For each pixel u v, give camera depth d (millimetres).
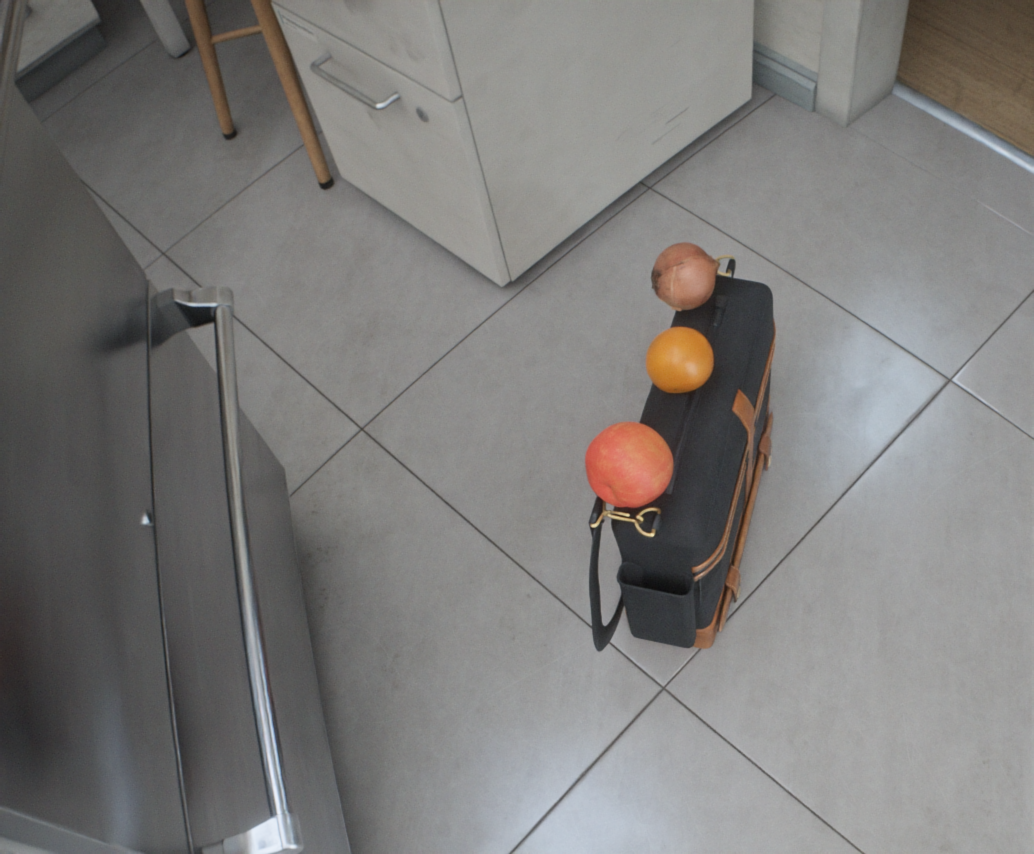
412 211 1441
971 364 1424
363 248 1509
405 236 1517
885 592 1290
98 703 604
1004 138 1611
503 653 1256
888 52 1539
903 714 1230
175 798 680
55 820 513
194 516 874
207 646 827
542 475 1350
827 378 1411
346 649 1257
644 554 1033
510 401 1395
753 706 1233
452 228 1389
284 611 1084
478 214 1294
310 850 938
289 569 1147
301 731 1025
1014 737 1220
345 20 1111
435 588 1289
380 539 1315
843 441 1372
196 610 823
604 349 1428
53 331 657
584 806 1186
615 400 1395
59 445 633
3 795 469
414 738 1215
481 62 1092
